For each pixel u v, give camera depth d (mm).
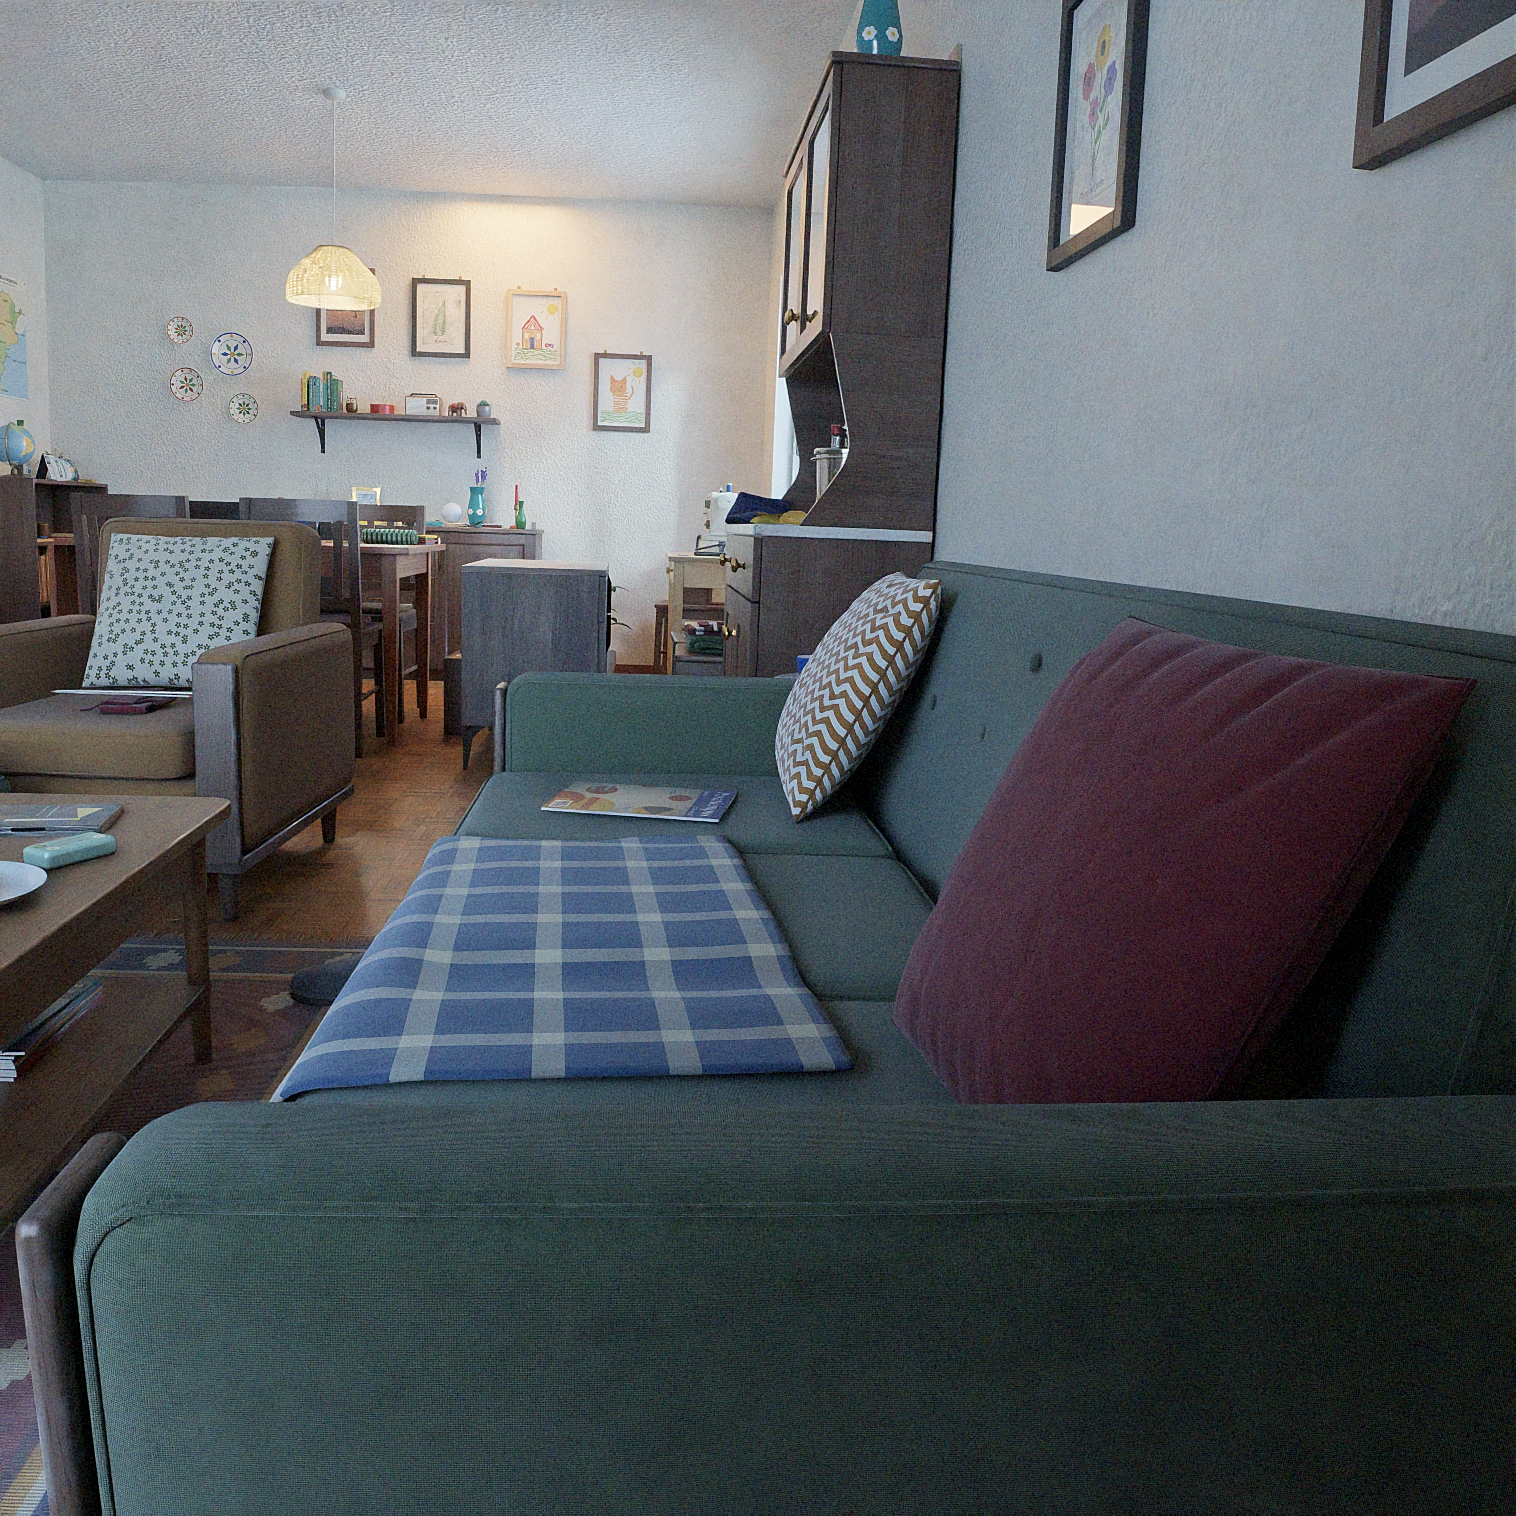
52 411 6566
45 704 2730
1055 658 1407
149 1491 525
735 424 6875
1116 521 1694
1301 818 696
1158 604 1192
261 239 6494
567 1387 525
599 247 6643
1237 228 1343
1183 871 734
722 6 4031
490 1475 530
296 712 2785
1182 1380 550
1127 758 827
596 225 6621
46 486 6492
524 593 4197
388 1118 574
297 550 3138
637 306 6717
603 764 2269
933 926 991
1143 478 1602
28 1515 1013
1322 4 1160
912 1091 1003
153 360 6562
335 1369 516
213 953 2396
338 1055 983
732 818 1895
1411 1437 567
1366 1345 556
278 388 6643
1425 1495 575
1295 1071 805
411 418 6521
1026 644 1519
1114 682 907
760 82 4737
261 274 6527
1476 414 941
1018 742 1474
